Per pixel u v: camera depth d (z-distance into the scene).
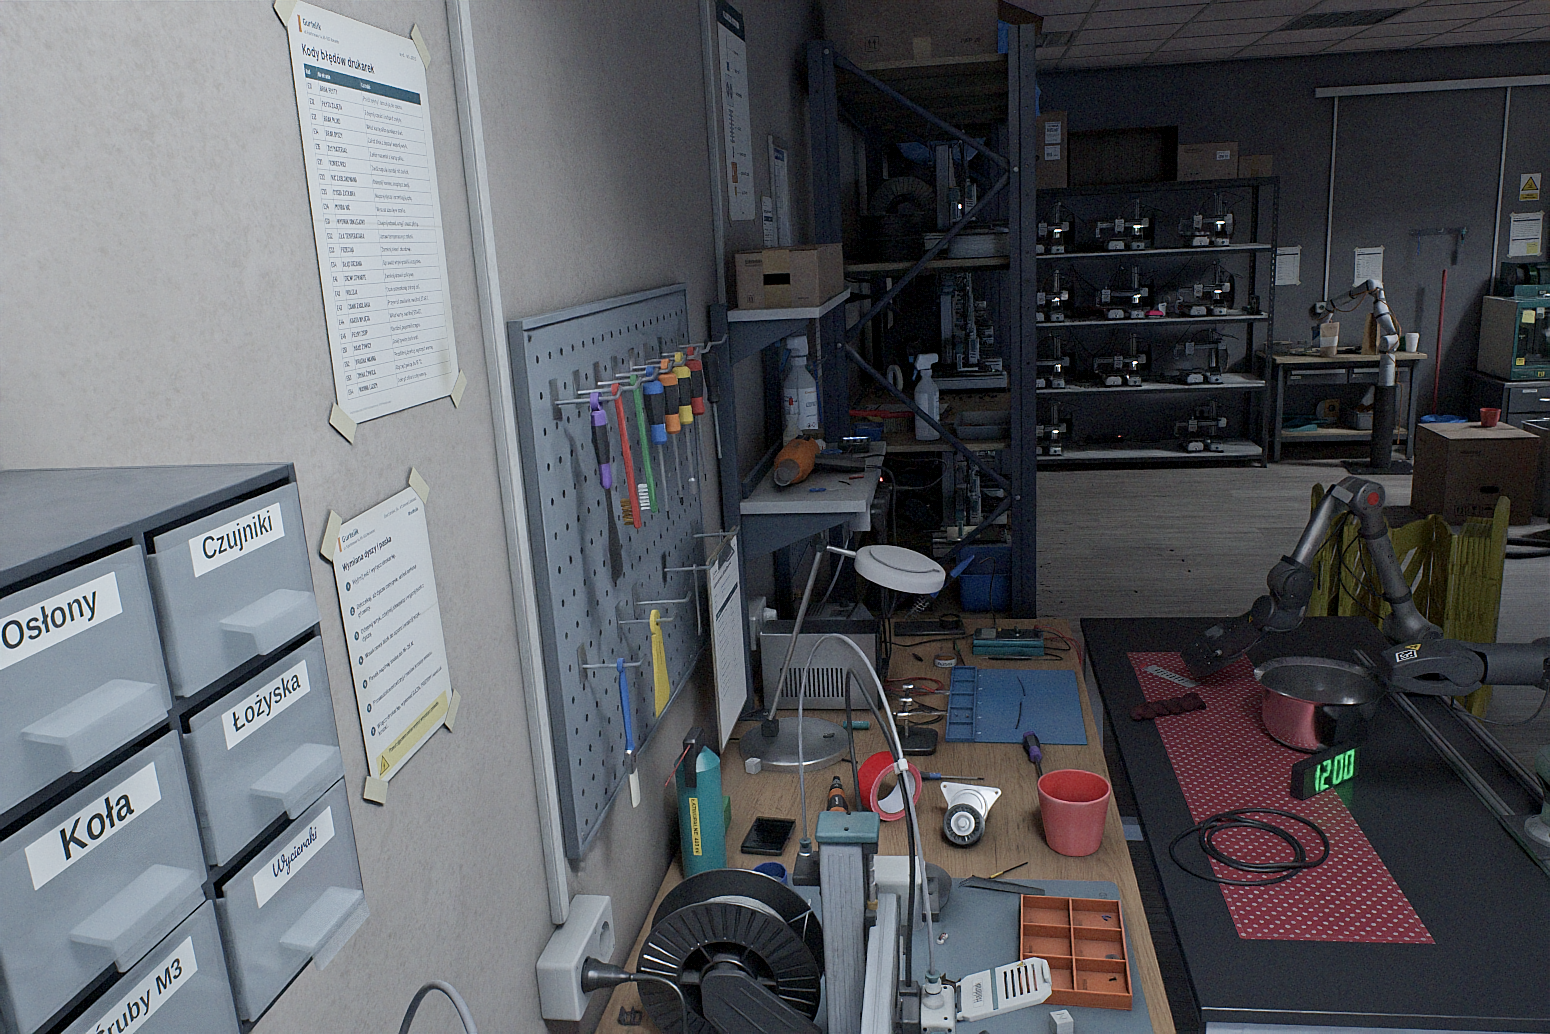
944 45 3.138
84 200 0.597
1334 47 7.752
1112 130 7.866
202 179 0.692
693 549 1.934
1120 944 1.473
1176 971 2.819
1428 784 2.054
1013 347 3.210
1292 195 8.328
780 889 1.261
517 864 1.162
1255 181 7.676
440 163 1.013
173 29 0.667
